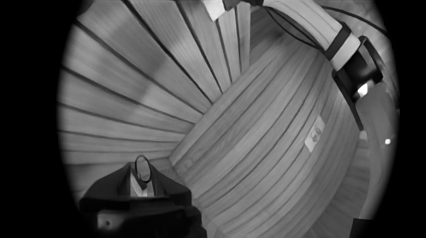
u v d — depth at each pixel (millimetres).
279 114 656
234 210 566
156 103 327
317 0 602
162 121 419
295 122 623
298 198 495
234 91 740
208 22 269
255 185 588
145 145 401
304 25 104
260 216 522
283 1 102
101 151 163
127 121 239
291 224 446
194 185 648
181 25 214
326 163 496
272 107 674
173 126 523
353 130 459
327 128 551
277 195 540
